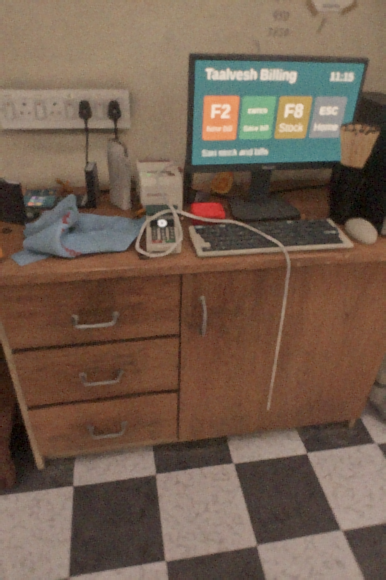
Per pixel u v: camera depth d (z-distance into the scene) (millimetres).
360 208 1145
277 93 1006
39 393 1113
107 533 1160
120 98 1139
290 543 1152
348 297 1108
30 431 1211
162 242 954
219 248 960
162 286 990
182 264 929
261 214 1129
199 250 956
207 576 1079
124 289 977
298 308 1100
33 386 1096
